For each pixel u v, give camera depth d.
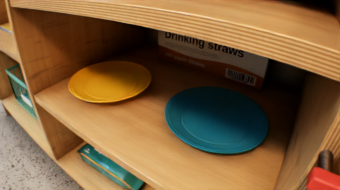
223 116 0.403
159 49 0.614
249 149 0.313
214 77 0.538
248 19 0.146
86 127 0.375
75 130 0.378
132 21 0.187
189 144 0.324
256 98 0.461
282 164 0.301
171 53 0.596
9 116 0.868
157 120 0.396
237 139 0.351
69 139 0.595
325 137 0.124
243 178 0.287
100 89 0.478
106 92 0.468
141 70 0.538
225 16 0.149
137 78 0.521
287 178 0.205
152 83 0.508
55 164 0.669
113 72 0.547
